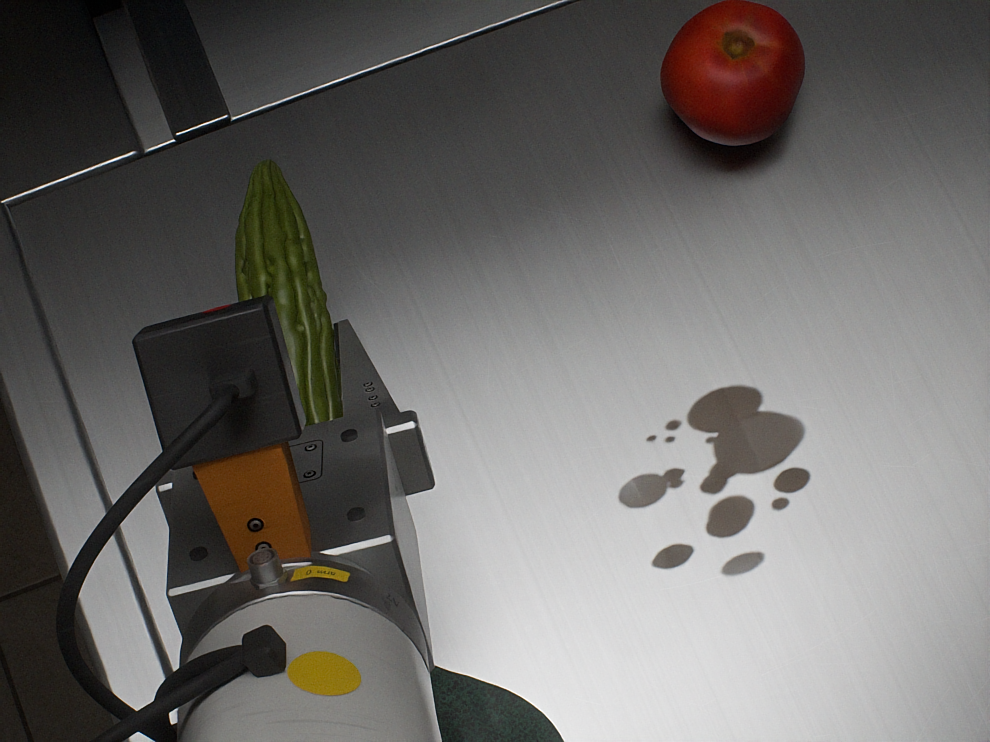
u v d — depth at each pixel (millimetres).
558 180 973
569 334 945
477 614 897
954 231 963
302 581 650
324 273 957
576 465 922
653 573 904
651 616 897
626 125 984
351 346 848
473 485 919
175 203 970
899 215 966
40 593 1817
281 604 637
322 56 1003
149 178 975
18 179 980
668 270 956
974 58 997
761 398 932
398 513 719
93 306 951
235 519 663
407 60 1004
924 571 903
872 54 998
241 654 604
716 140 951
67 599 603
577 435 927
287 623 628
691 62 935
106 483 920
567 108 987
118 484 920
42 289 955
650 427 928
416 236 963
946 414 930
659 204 968
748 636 893
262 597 643
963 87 991
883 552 906
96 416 932
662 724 879
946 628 893
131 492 597
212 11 1013
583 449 925
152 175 976
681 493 917
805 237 962
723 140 948
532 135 982
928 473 919
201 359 643
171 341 641
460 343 943
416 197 970
